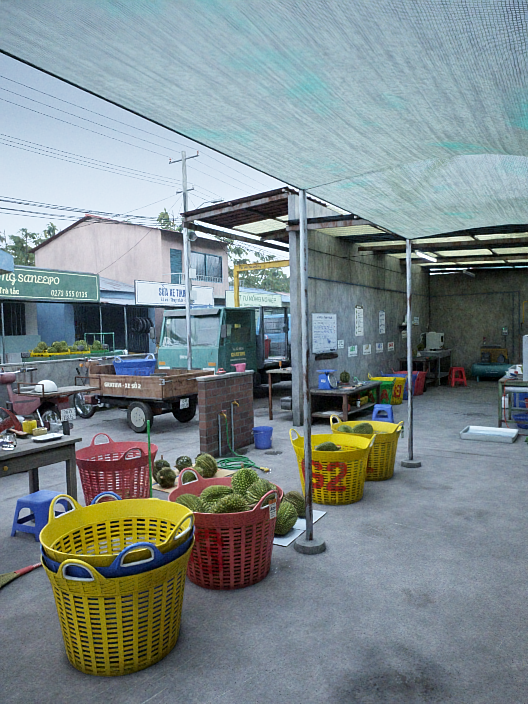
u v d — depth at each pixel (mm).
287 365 12410
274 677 2179
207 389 5870
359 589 2893
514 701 2007
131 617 2177
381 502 4319
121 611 2155
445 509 4118
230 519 2820
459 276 13642
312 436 4826
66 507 3902
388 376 10831
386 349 11107
